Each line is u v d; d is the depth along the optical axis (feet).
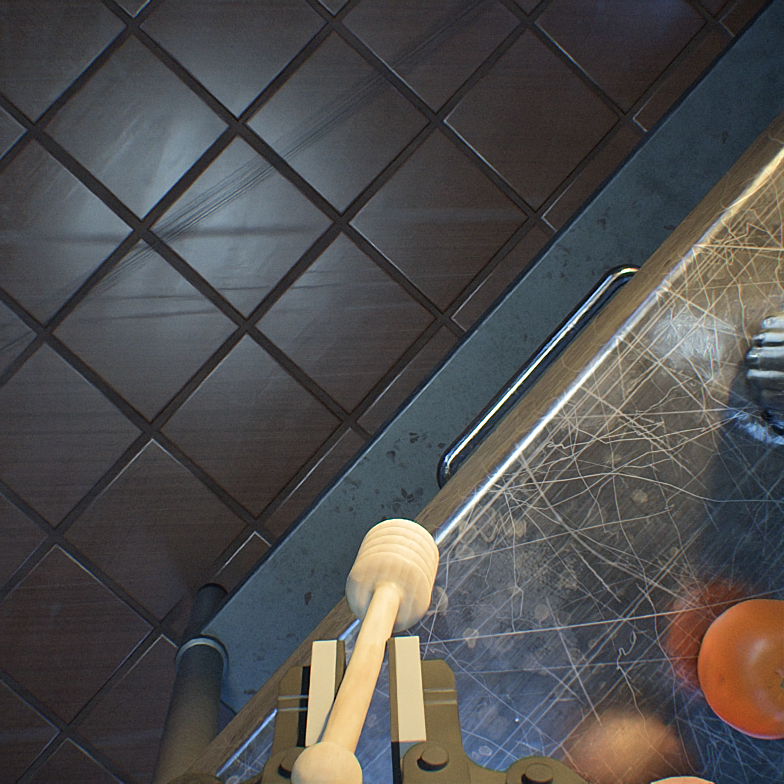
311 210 4.318
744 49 3.619
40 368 4.233
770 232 1.457
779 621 1.382
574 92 4.409
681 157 3.613
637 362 1.446
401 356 4.389
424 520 1.500
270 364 4.330
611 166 4.446
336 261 4.339
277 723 0.738
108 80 4.203
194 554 4.337
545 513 1.442
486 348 3.572
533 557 1.444
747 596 1.481
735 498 1.471
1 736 4.286
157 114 4.231
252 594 3.528
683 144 3.612
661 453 1.456
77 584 4.290
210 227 4.276
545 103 4.398
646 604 1.465
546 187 4.416
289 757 0.675
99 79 4.199
